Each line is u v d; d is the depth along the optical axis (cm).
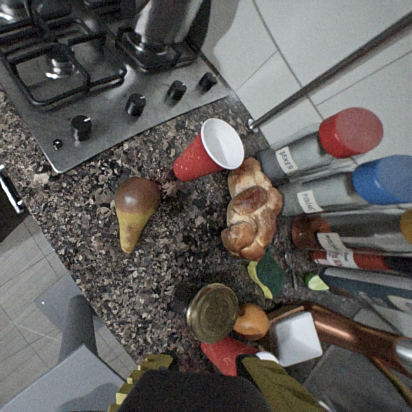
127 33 33.0
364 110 22.9
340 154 22.5
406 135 24.4
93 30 31.9
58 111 28.3
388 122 24.6
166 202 30.2
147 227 29.2
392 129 24.7
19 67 28.1
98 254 27.5
